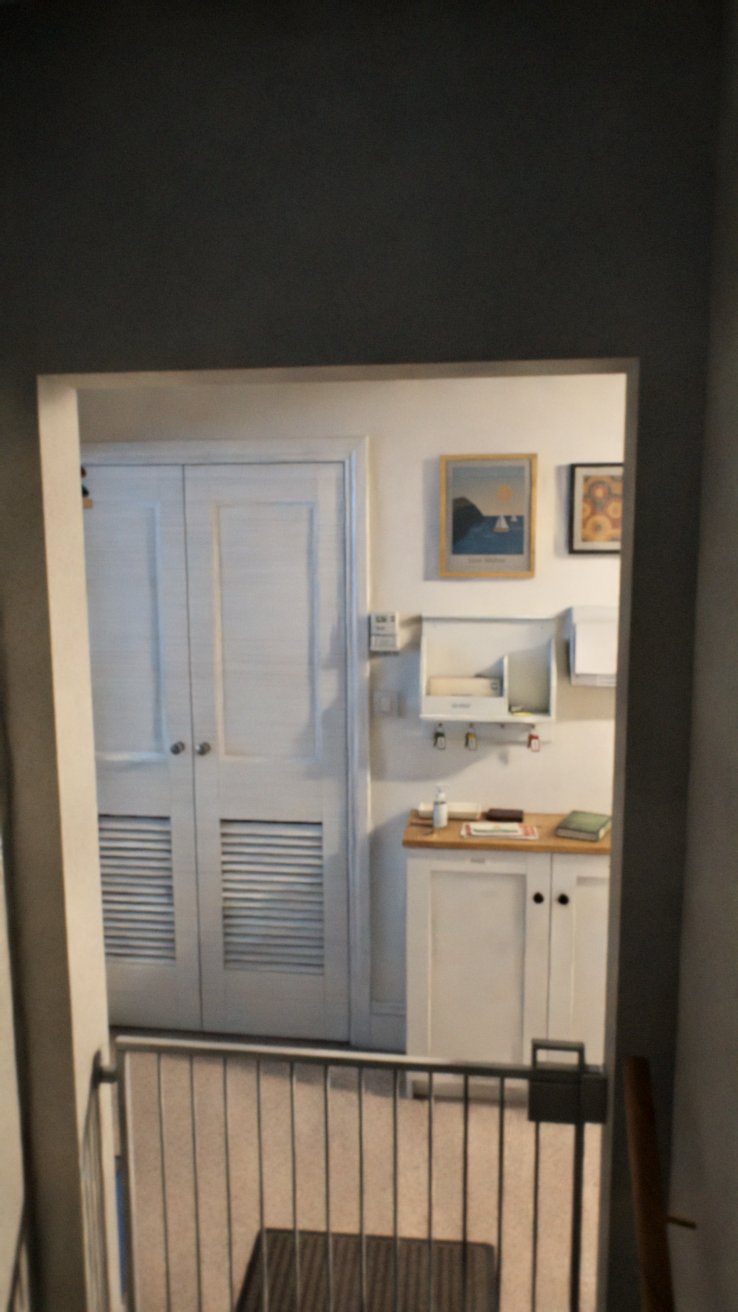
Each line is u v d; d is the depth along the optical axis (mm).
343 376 1492
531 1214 2338
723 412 1233
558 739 2884
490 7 1305
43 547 1507
